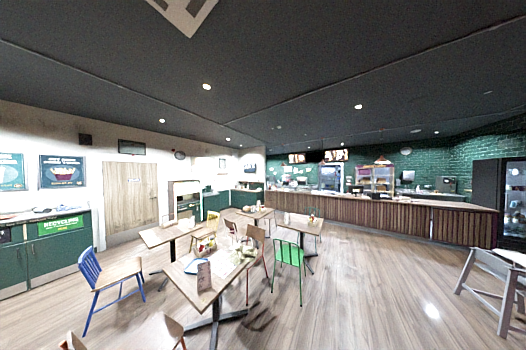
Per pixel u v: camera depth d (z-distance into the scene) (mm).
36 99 1734
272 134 3572
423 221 2699
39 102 1808
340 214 3617
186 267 1138
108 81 1400
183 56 1136
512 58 1185
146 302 1493
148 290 1648
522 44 1050
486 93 1732
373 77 1426
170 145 3536
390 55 1153
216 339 1158
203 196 3877
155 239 1655
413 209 2789
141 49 1063
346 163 5570
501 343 1097
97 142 2453
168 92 1644
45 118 2002
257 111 2201
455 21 887
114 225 2645
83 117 2312
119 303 1480
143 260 2220
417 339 1141
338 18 868
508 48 1086
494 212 2189
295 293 1600
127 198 2812
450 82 1515
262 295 1577
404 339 1143
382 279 1789
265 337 1171
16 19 828
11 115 1782
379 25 912
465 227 2392
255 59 1180
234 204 5334
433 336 1159
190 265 1182
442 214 2557
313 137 3940
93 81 1419
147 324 941
